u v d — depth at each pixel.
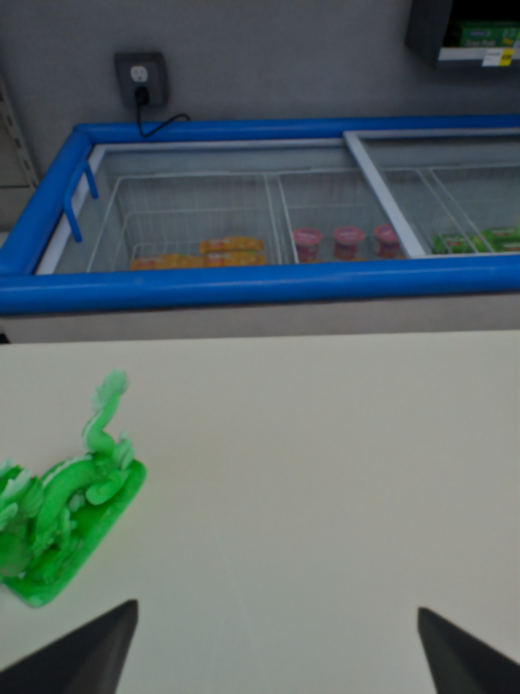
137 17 0.917
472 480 0.337
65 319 0.628
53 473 0.267
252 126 1.021
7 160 1.078
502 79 1.061
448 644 0.094
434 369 0.416
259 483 0.334
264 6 0.922
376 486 0.333
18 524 0.244
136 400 0.388
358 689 0.248
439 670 0.098
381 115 1.097
